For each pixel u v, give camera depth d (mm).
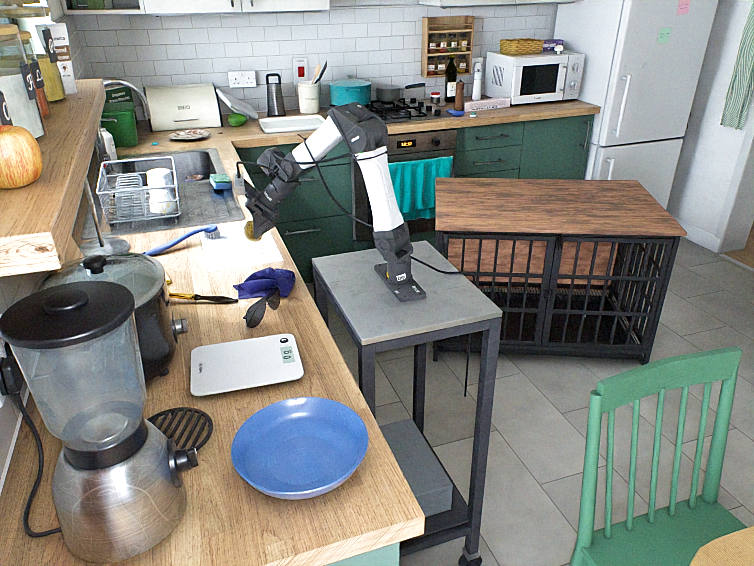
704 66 3715
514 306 3177
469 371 2731
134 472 800
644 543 1389
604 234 2432
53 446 1038
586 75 3605
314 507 913
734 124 3548
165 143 2835
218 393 1160
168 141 2867
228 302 1471
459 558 1815
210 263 1675
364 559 896
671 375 1315
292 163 1481
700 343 2925
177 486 866
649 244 2438
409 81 3676
